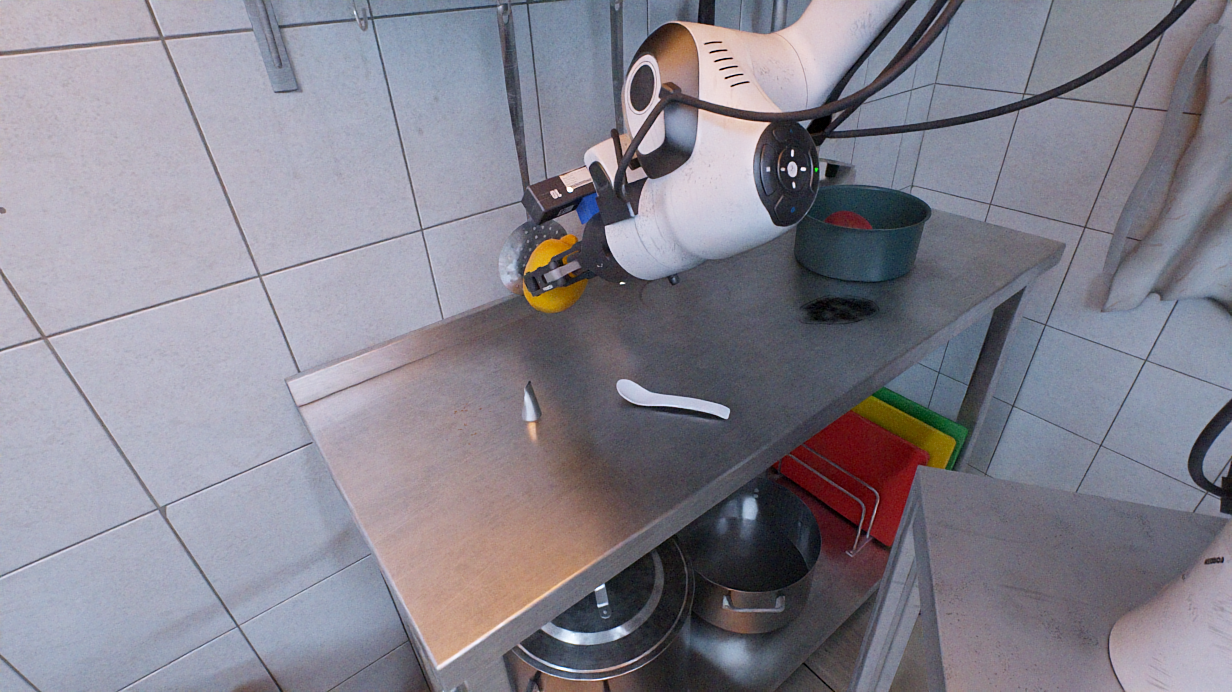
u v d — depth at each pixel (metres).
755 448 0.668
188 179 0.623
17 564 0.671
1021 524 0.584
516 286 0.934
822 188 1.091
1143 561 0.544
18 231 0.560
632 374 0.796
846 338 0.845
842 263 0.973
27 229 0.563
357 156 0.715
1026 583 0.531
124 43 0.553
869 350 0.818
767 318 0.899
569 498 0.619
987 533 0.577
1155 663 0.434
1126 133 1.199
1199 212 1.115
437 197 0.797
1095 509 0.595
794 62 0.471
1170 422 1.319
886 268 0.966
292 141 0.667
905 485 1.304
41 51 0.523
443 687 0.492
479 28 0.741
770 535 1.406
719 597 1.169
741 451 0.665
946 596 0.524
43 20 0.516
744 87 0.420
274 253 0.703
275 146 0.659
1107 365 1.375
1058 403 1.491
